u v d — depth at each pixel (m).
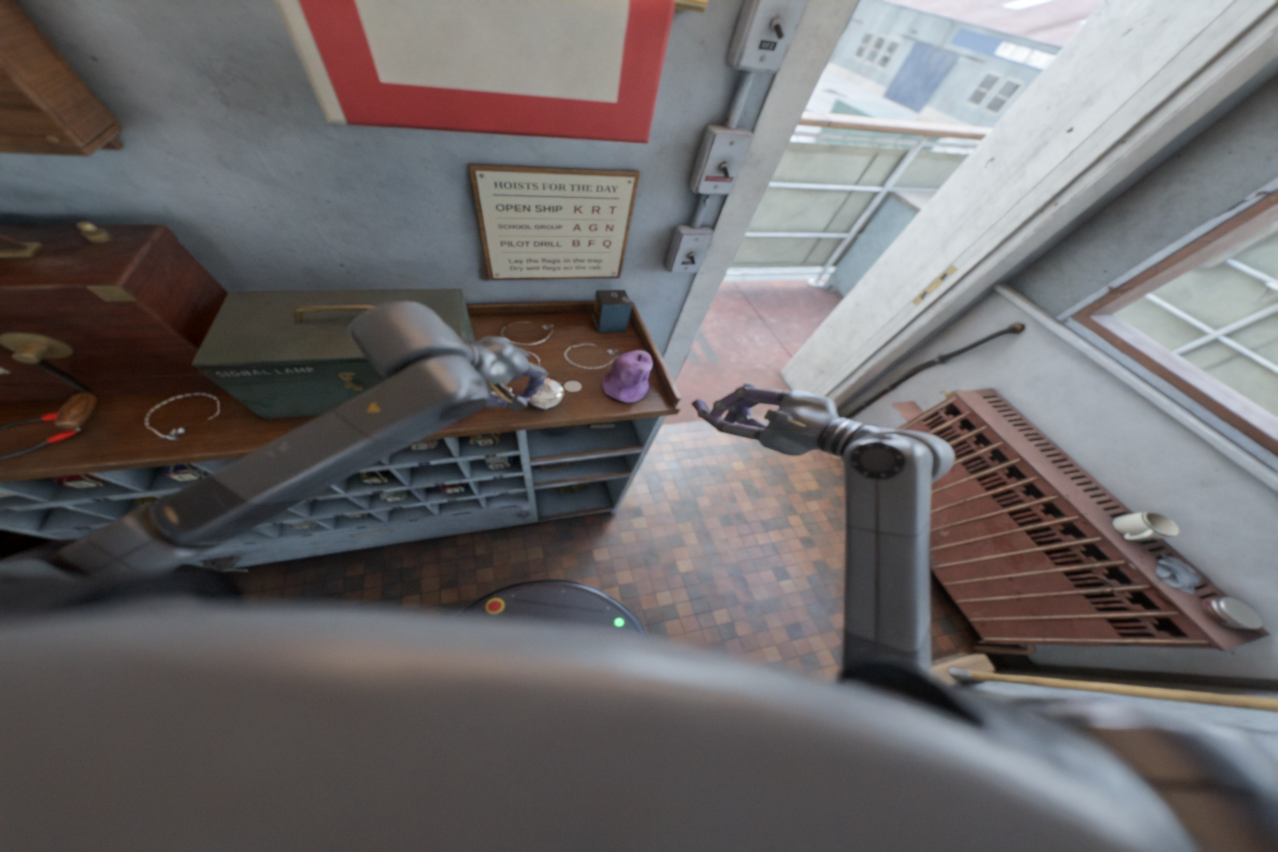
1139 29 0.902
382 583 1.367
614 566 1.497
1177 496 0.998
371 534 1.246
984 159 1.213
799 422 0.529
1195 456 0.961
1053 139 1.063
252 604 1.283
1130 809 0.123
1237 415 0.896
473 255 0.811
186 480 0.770
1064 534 1.219
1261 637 0.894
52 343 0.574
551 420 0.779
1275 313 2.198
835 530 1.704
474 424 0.751
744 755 0.088
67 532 0.862
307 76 0.475
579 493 1.577
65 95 0.453
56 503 0.727
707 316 2.551
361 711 0.085
